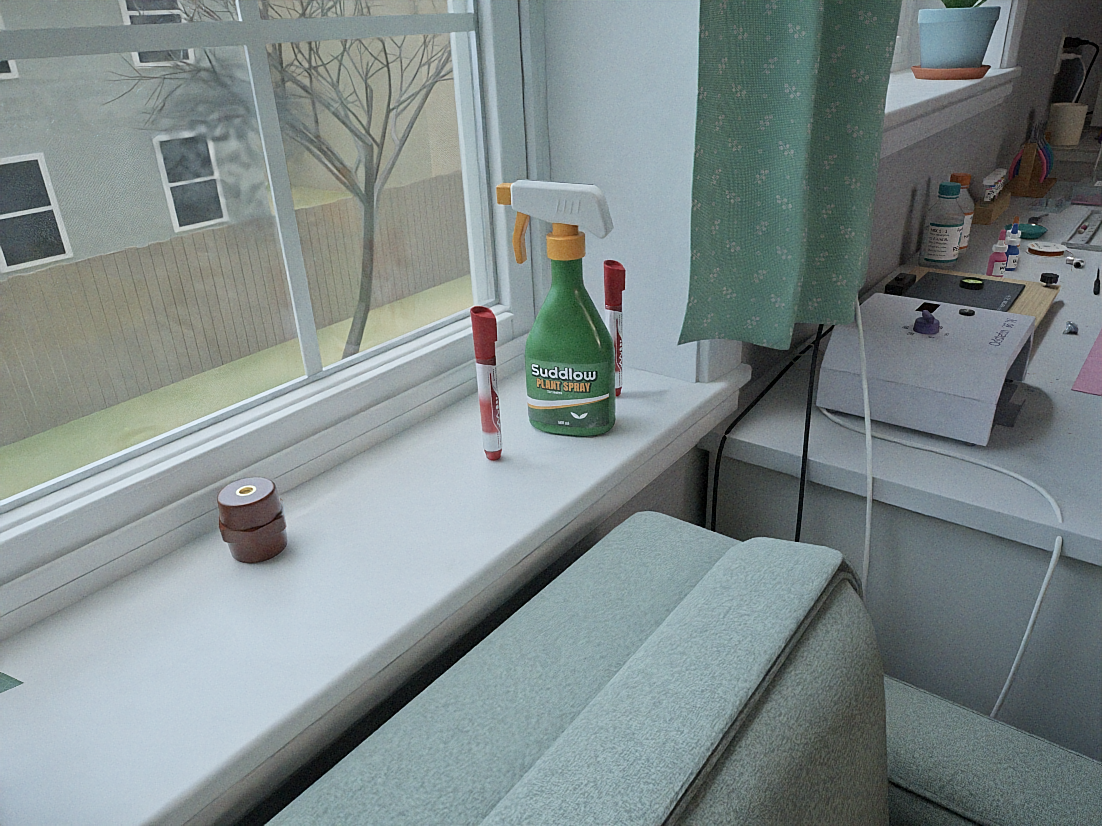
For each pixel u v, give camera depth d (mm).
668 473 835
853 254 754
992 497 714
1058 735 747
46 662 500
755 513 867
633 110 762
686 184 757
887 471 761
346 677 482
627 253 827
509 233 836
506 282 858
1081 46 2435
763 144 688
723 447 839
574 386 714
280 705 460
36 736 446
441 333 799
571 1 760
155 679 483
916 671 816
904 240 1348
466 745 456
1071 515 684
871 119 696
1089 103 2708
